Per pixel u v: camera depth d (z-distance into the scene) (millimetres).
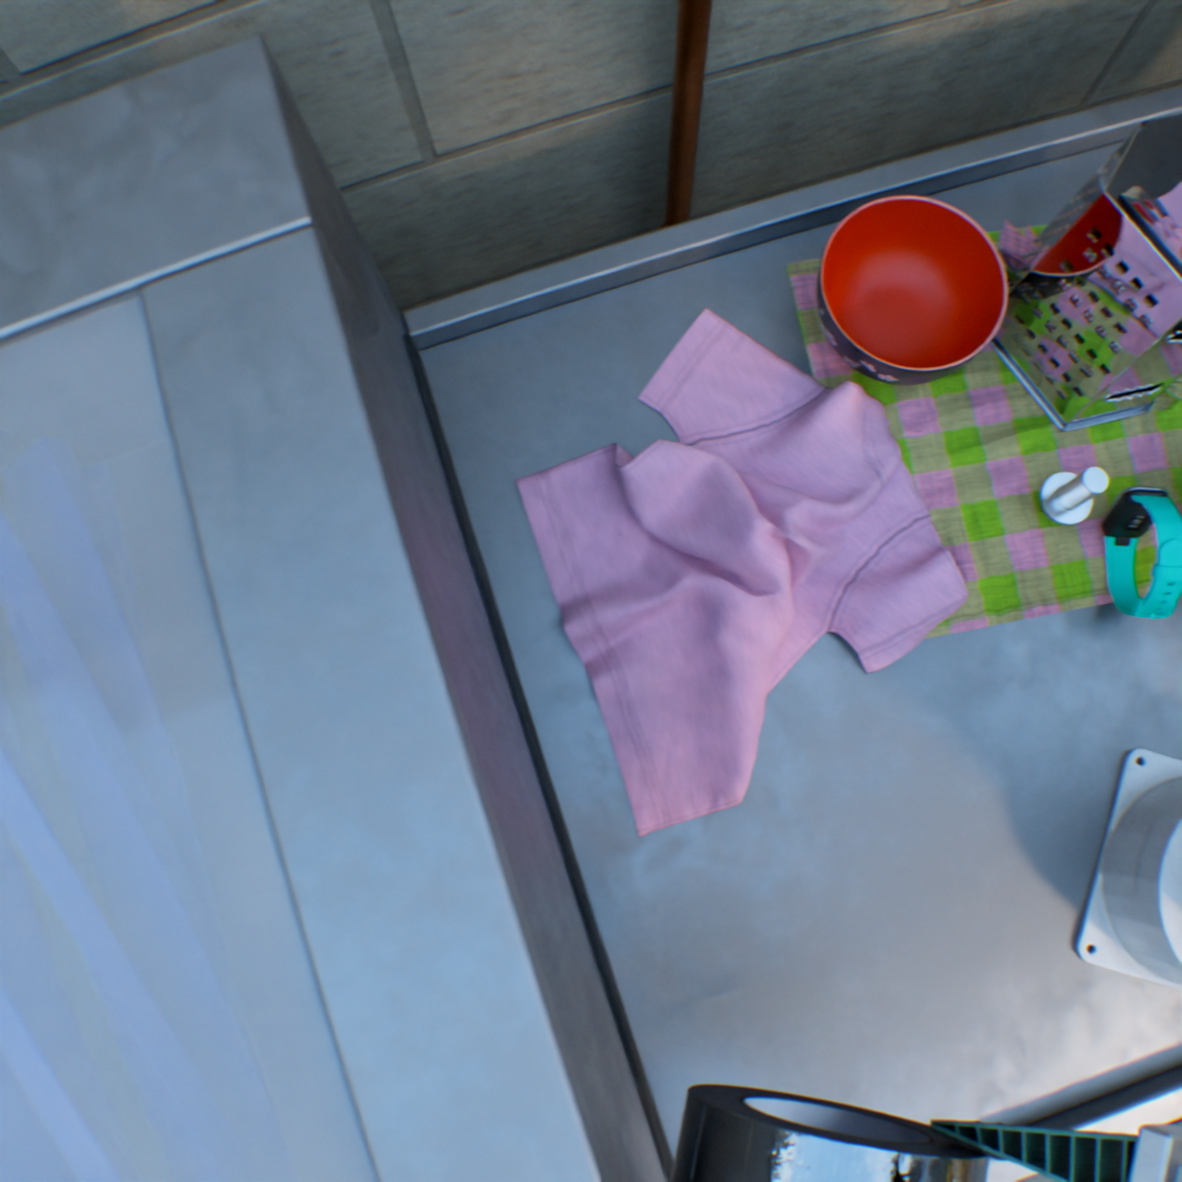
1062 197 656
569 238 901
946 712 610
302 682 342
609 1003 543
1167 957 523
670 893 601
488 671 485
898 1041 583
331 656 342
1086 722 605
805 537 585
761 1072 584
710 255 655
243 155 372
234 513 351
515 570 634
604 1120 365
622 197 861
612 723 615
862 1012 586
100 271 368
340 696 340
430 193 768
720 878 601
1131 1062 574
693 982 593
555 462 643
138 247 369
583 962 480
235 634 345
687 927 598
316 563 347
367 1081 321
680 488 618
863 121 852
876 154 914
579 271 638
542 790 565
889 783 605
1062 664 611
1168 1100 549
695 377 645
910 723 610
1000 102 883
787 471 622
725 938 596
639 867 604
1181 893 516
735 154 846
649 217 908
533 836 447
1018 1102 574
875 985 588
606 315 656
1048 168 659
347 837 333
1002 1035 580
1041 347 601
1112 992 581
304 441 354
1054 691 609
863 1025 585
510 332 657
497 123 710
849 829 602
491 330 658
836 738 611
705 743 607
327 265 368
